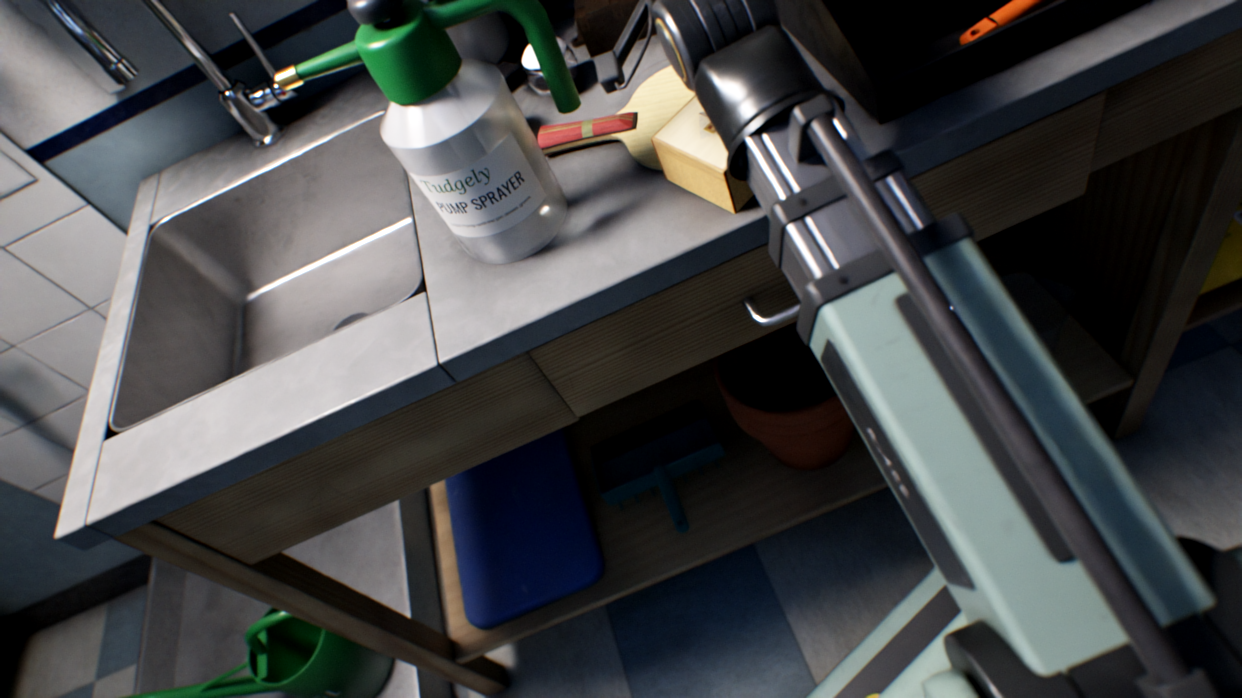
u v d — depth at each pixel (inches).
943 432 15.19
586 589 47.98
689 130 24.94
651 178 27.71
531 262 27.23
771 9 19.22
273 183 38.90
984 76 24.99
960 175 26.08
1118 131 27.87
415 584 57.12
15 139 38.89
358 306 39.66
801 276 18.06
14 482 56.57
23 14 34.94
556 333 26.31
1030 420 14.95
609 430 54.47
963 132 24.44
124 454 28.65
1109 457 14.53
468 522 52.60
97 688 66.34
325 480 30.55
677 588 54.16
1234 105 28.55
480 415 30.14
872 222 15.45
